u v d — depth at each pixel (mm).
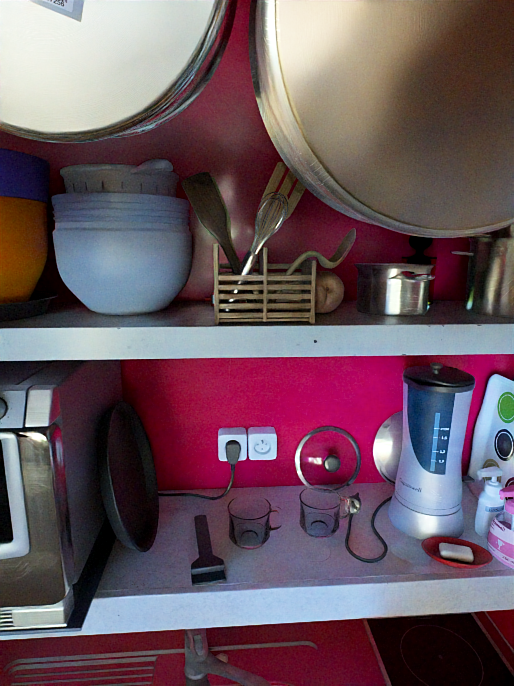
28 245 704
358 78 232
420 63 232
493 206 265
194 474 1069
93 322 692
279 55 226
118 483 821
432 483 871
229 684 976
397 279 752
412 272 678
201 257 964
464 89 238
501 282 749
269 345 673
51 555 613
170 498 1036
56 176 907
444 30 226
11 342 642
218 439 1012
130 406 934
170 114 318
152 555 843
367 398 1062
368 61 229
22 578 617
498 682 974
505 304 749
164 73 226
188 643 974
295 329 671
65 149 898
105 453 751
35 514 598
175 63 224
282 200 681
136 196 685
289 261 980
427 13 223
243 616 767
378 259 994
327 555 845
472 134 247
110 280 704
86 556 721
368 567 814
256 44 266
